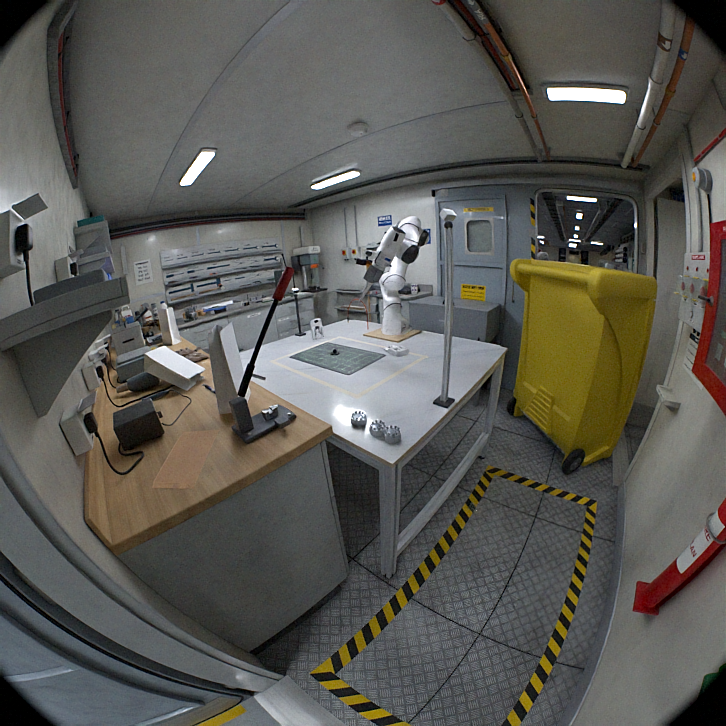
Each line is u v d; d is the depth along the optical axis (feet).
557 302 4.659
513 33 1.082
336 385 3.755
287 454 1.951
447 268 2.563
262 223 10.446
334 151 5.107
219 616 1.610
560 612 2.078
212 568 1.553
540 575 2.779
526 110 2.644
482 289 7.962
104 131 1.789
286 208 11.081
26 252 0.569
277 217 10.815
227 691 1.145
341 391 3.580
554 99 1.964
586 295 3.800
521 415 6.935
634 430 5.187
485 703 1.199
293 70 2.044
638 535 2.107
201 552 1.478
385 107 3.212
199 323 7.801
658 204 3.317
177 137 2.936
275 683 1.655
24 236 0.519
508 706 1.048
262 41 1.387
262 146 4.289
